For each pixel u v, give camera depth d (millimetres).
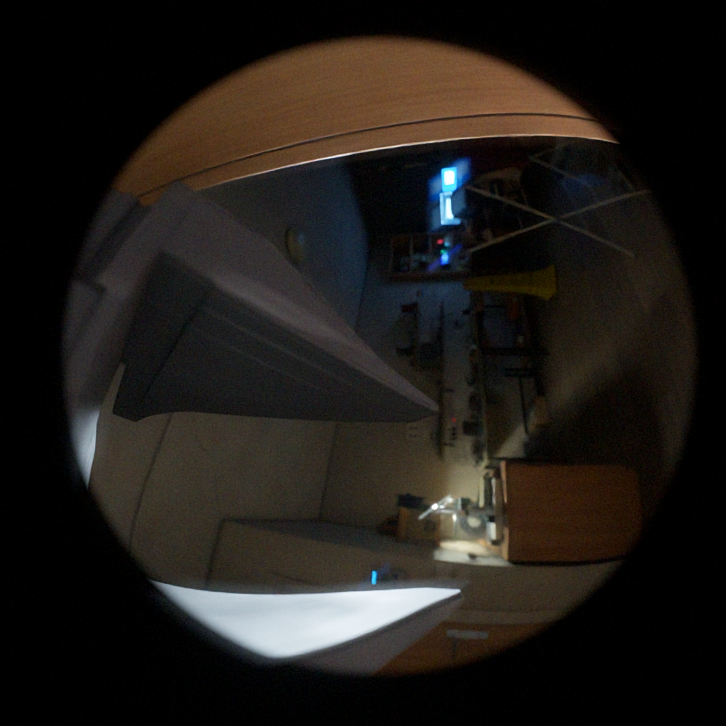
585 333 2085
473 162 1309
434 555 1512
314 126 229
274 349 59
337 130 231
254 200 1973
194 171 271
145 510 1160
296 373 67
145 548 1113
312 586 1383
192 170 270
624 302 1551
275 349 59
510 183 3700
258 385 72
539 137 2743
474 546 2205
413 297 4464
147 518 1163
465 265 4406
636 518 1232
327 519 3054
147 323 54
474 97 194
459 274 4455
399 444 3333
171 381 71
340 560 1442
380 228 5210
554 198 2558
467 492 2924
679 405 1058
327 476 3305
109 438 1026
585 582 1140
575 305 2255
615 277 1636
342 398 77
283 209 2362
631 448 1444
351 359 64
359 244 4566
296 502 2602
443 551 1729
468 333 3698
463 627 1174
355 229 4351
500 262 4461
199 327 53
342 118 221
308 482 2853
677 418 1065
